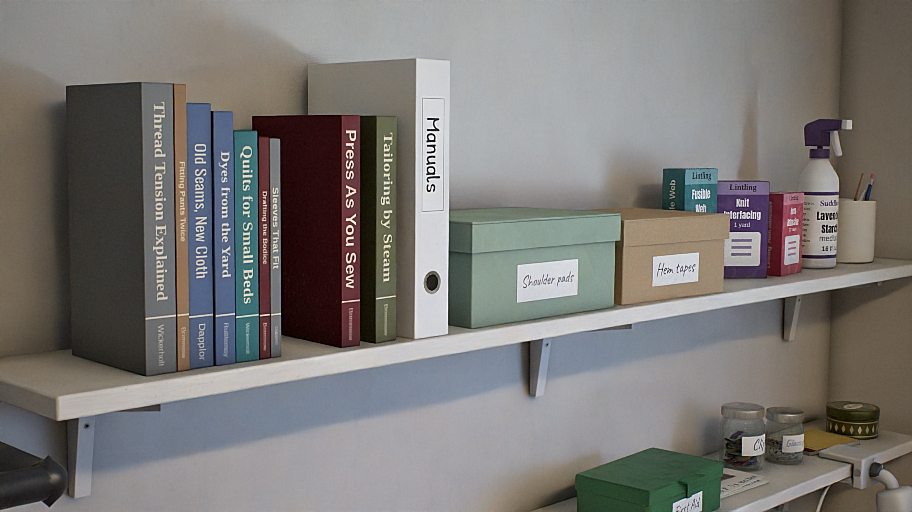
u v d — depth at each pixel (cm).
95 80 120.8
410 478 156.2
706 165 199.4
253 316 114.2
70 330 120.9
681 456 177.0
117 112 107.5
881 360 226.9
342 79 133.2
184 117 107.4
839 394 233.4
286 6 136.7
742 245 185.8
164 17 125.8
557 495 178.0
